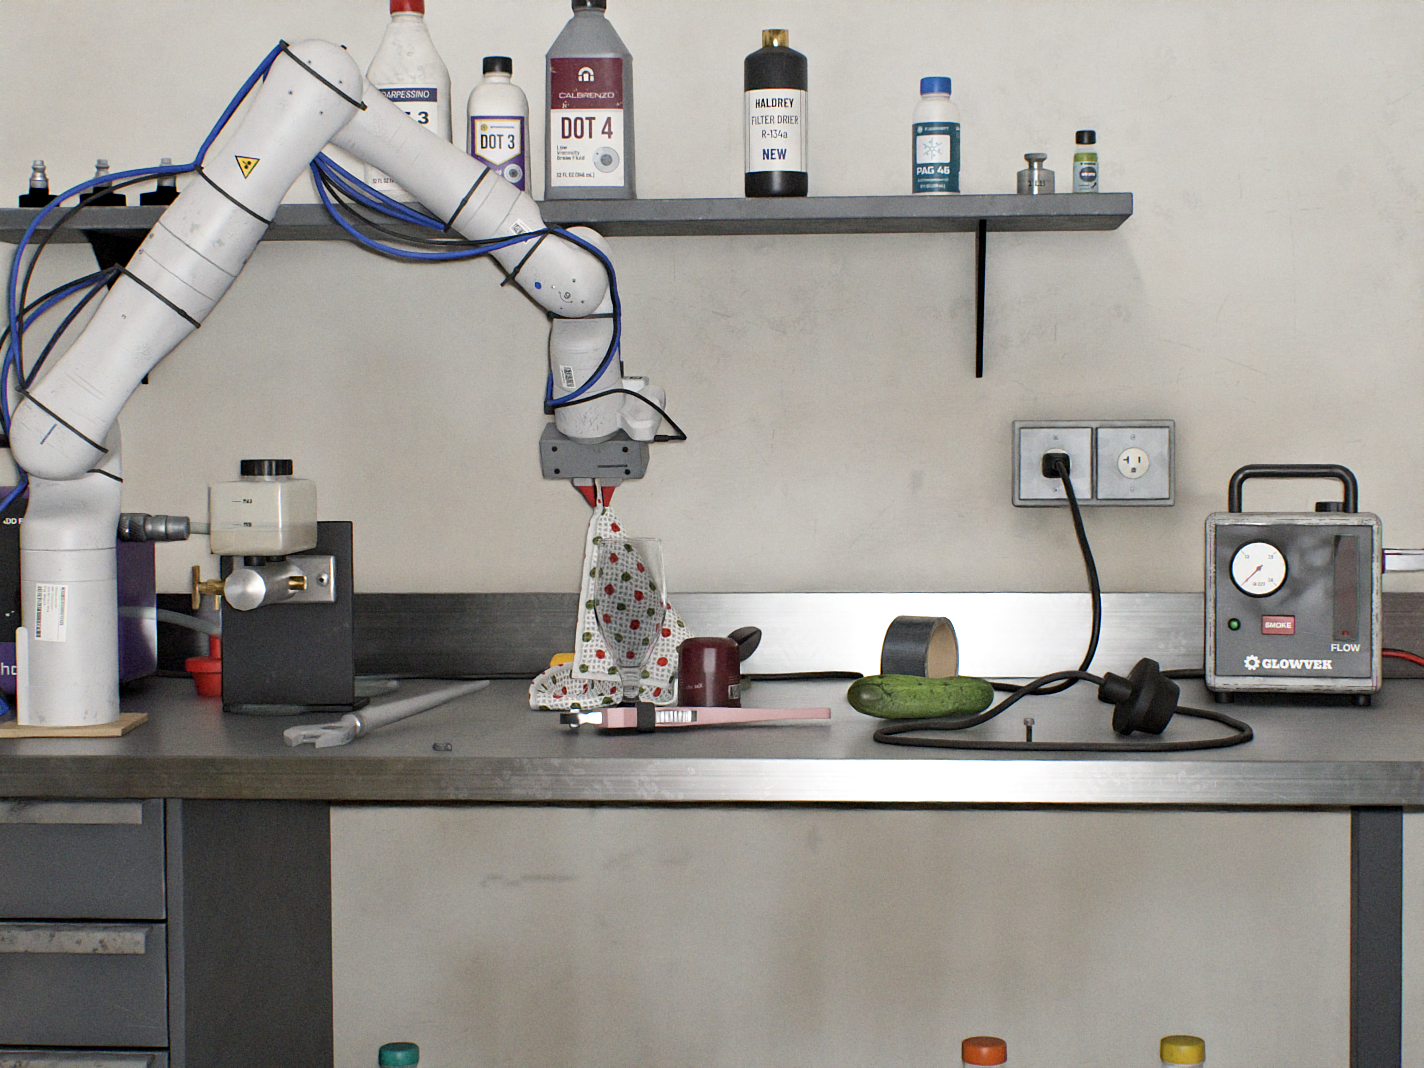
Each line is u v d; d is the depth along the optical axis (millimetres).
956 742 2267
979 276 2773
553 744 2319
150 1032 2321
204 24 2957
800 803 2940
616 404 2549
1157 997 2916
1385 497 2870
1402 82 2847
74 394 2381
